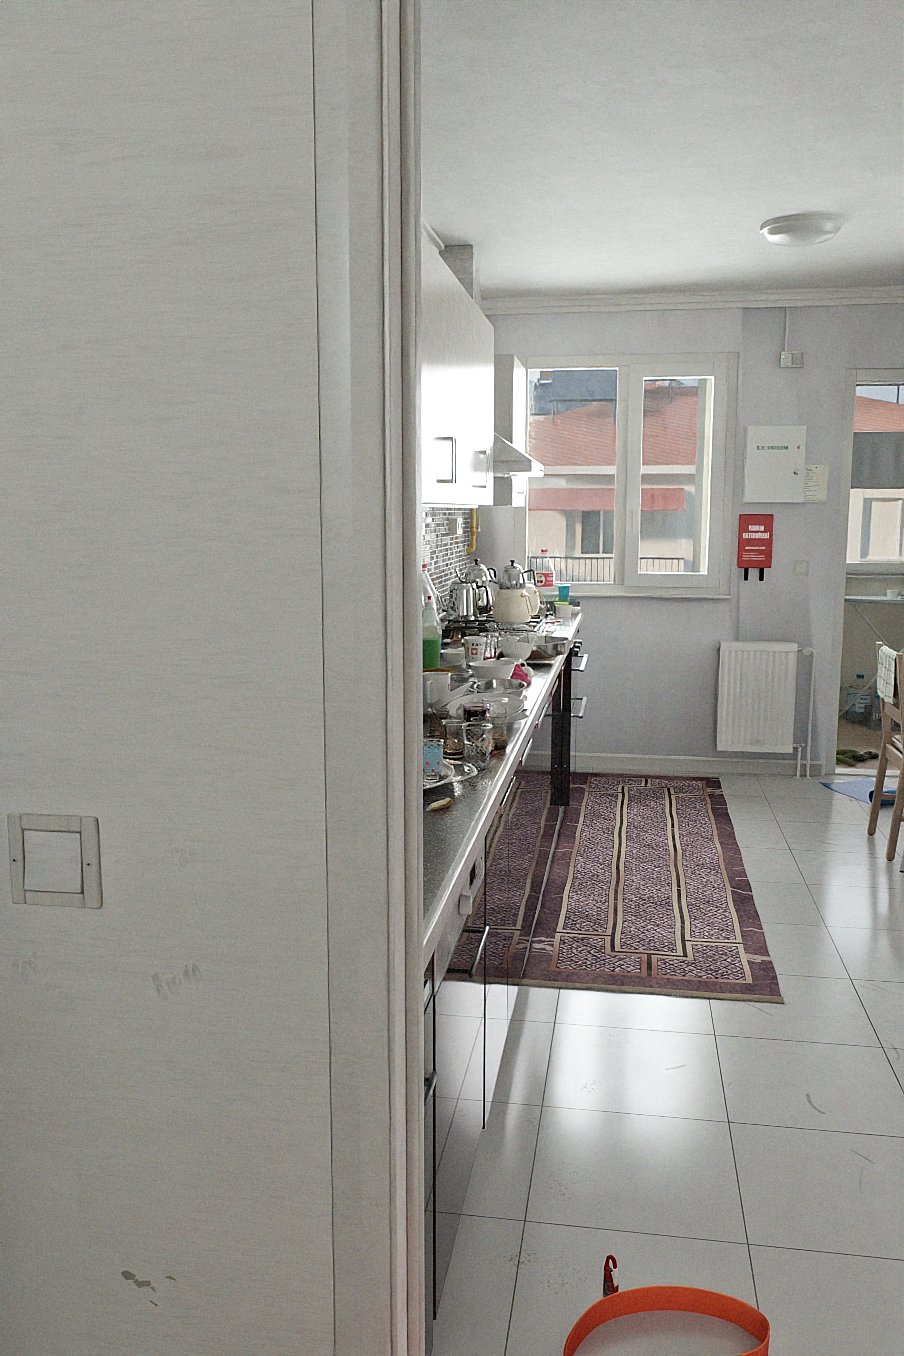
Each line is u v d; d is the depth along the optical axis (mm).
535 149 3501
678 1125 2630
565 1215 2294
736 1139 2572
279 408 893
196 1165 1008
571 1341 1899
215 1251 1019
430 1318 1763
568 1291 2071
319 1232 998
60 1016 1008
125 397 912
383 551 905
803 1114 2679
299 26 847
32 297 913
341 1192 988
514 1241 2213
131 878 976
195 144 873
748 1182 2407
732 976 3458
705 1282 2096
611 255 4957
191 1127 1003
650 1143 2555
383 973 955
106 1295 1045
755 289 5718
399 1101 998
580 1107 2709
